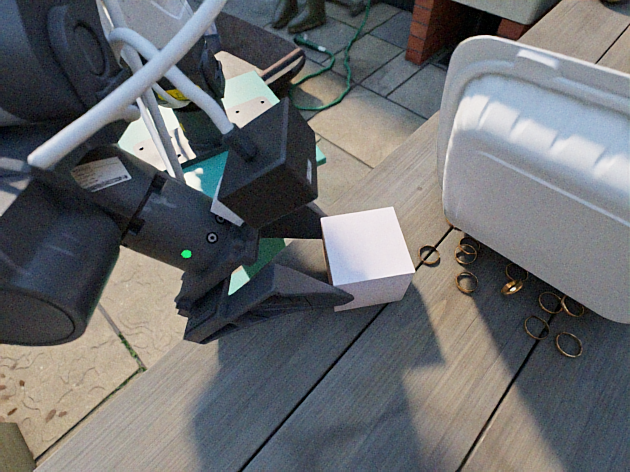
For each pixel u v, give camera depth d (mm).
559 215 165
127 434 252
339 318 292
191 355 280
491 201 200
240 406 259
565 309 281
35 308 137
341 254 256
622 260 160
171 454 244
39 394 1069
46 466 243
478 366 267
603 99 127
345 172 1514
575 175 138
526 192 168
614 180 130
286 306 249
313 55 2022
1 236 122
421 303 296
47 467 243
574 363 265
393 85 1835
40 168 128
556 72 132
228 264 210
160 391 267
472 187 201
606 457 232
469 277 307
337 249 258
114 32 157
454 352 273
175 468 239
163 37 302
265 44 1838
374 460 237
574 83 131
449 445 240
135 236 200
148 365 1102
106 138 164
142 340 1147
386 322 288
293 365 273
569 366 264
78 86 145
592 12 542
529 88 146
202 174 427
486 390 257
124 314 1199
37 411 1043
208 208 223
